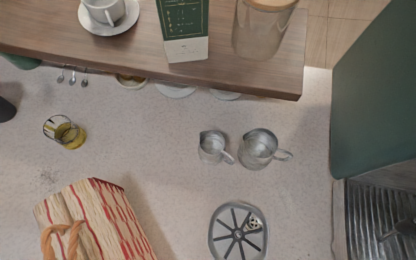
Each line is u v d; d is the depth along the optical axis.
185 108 0.784
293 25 0.638
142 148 0.738
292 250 0.645
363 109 0.529
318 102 0.792
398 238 0.539
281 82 0.580
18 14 0.643
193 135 0.753
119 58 0.603
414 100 0.408
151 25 0.638
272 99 0.796
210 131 0.667
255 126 0.763
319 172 0.714
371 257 0.527
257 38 0.624
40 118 0.771
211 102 0.792
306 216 0.673
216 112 0.780
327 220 0.670
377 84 0.500
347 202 0.602
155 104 0.789
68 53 0.607
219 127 0.762
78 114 0.776
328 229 0.663
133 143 0.744
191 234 0.657
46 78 0.820
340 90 0.648
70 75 0.825
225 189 0.697
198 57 0.593
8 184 0.704
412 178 0.495
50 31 0.628
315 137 0.751
